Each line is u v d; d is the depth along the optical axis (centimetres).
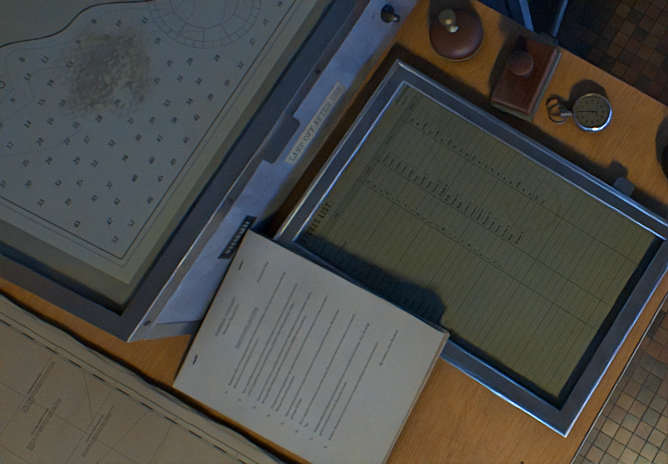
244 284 49.6
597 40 160.0
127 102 44.7
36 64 43.9
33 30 43.4
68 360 50.4
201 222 44.4
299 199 52.8
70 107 44.1
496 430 50.3
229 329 49.6
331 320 48.9
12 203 43.3
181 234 44.1
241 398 49.5
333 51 47.4
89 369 50.3
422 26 54.9
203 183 45.4
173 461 49.4
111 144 44.5
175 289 45.4
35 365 50.3
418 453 50.0
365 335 48.7
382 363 48.6
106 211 43.7
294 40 46.8
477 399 50.6
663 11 161.1
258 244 49.4
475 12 55.1
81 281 43.8
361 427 48.7
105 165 44.3
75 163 44.0
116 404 49.9
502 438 50.2
